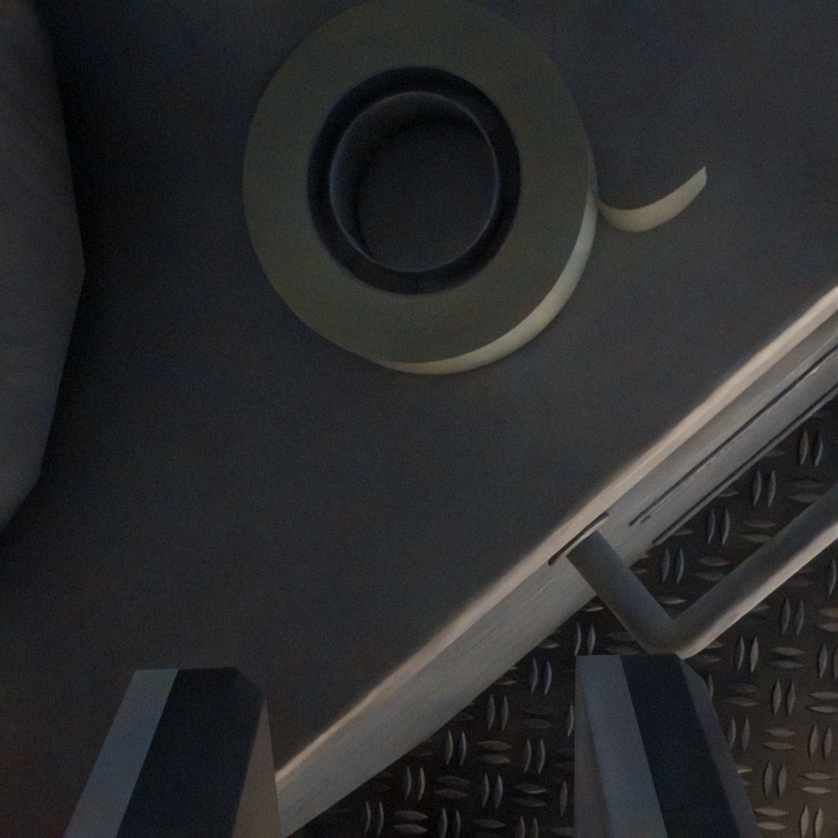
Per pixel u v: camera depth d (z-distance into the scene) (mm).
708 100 263
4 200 233
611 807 94
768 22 260
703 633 392
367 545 283
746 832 92
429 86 259
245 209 257
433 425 278
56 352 271
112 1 274
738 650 1146
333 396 279
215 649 290
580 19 264
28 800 300
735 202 265
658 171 266
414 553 282
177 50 273
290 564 285
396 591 284
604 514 392
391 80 256
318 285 258
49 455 288
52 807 299
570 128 249
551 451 276
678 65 263
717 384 270
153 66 274
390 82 257
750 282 267
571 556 394
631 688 109
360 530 283
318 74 252
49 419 277
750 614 1141
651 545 1017
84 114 277
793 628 1139
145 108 276
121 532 289
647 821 92
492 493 278
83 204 280
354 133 256
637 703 107
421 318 256
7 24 243
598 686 110
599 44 264
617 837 91
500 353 269
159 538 288
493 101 249
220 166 276
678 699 108
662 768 98
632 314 270
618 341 271
